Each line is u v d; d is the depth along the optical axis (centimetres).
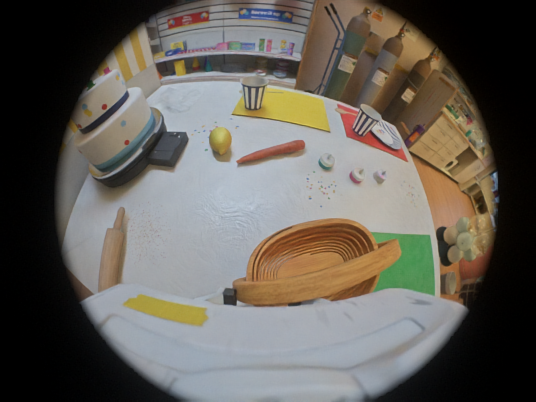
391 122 165.4
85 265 15.0
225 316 5.9
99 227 19.7
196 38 106.0
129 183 25.6
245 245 24.9
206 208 26.5
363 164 37.8
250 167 31.7
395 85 135.1
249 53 113.1
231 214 26.8
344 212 30.3
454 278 75.4
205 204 26.8
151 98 41.1
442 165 168.7
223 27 98.7
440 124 110.8
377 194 34.1
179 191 27.0
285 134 37.8
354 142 41.5
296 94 48.7
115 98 14.7
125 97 17.2
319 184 32.4
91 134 13.2
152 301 5.3
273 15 87.4
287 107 43.3
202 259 22.7
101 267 13.9
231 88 46.4
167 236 23.0
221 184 29.0
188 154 31.1
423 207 35.9
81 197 20.6
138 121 21.3
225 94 44.0
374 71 114.5
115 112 16.1
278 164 33.1
